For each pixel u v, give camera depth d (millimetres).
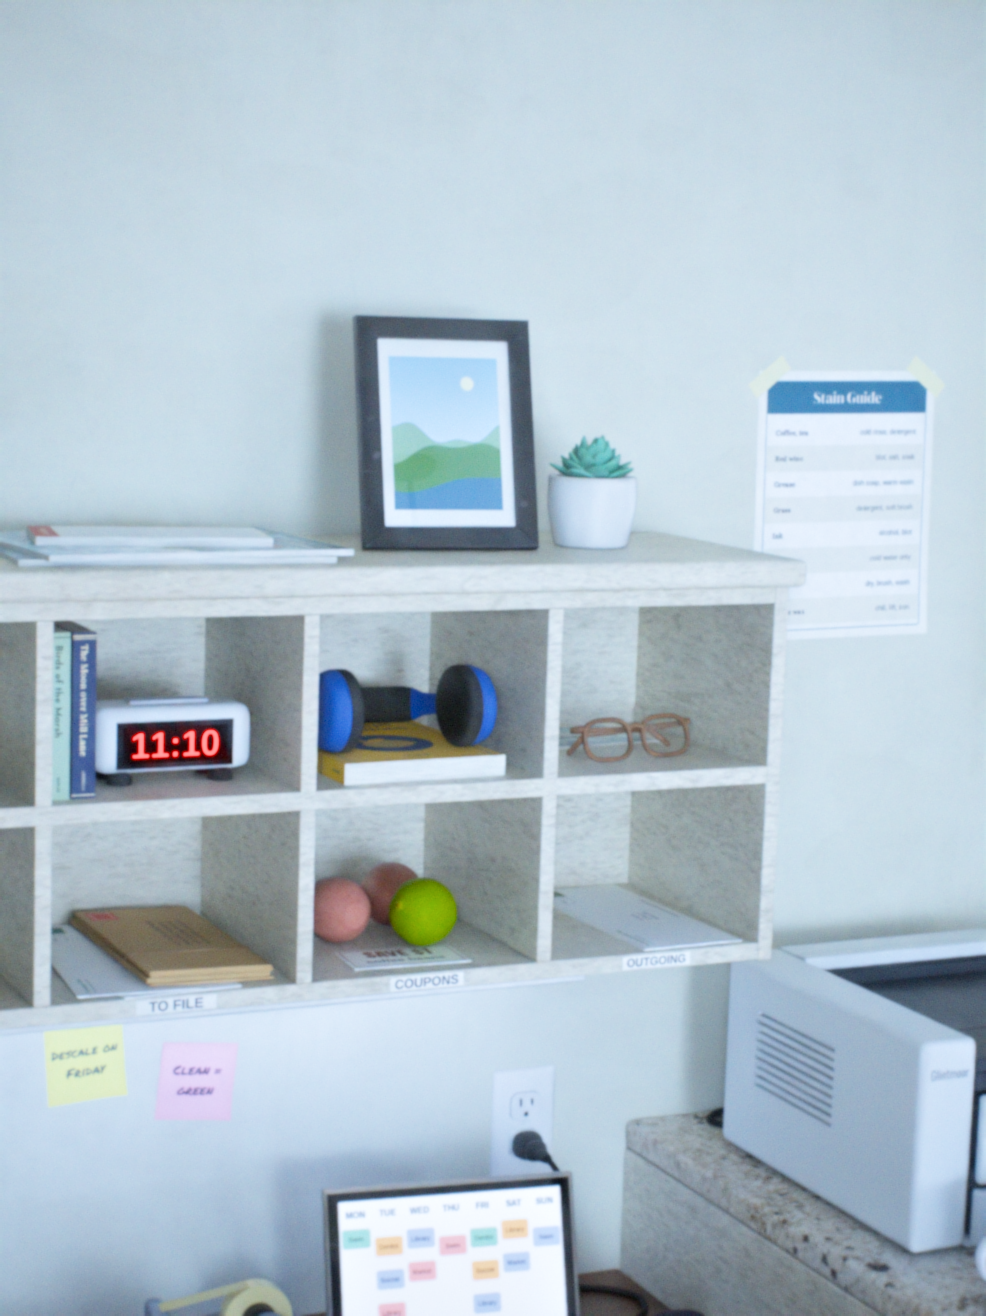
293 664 2155
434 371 2302
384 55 2374
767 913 2363
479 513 2304
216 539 2159
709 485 2586
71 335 2284
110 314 2296
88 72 2257
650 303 2528
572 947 2325
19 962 2110
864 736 2709
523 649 2274
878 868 2740
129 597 2044
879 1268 2256
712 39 2517
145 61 2278
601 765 2318
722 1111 2671
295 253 2363
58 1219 2395
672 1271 2565
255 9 2315
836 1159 2384
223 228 2330
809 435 2627
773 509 2621
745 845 2380
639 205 2508
